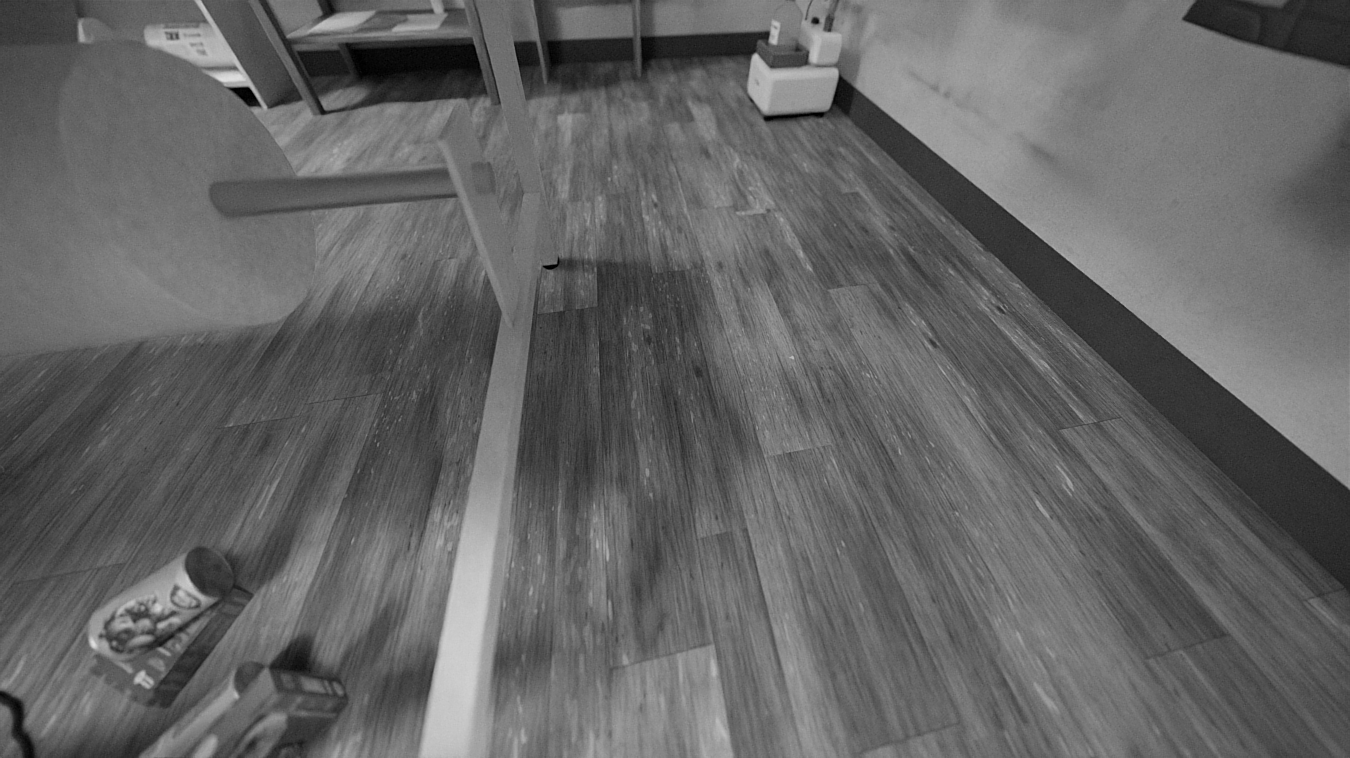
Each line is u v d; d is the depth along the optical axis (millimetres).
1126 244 835
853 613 583
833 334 932
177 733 439
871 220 1237
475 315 962
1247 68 659
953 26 1197
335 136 1587
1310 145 606
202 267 461
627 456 735
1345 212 582
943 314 977
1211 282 720
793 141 1592
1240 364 694
